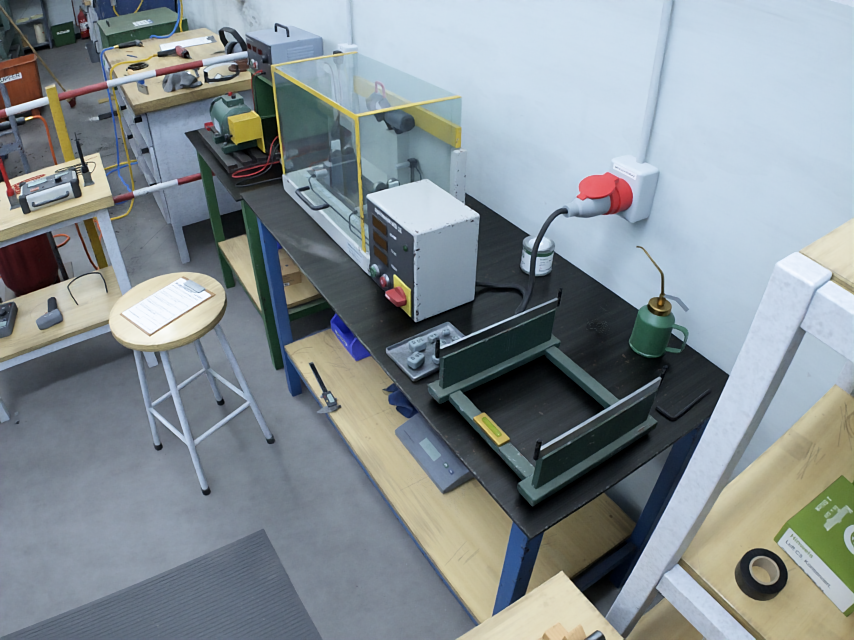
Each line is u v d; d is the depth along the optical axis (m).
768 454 0.745
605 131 1.190
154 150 2.510
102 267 2.365
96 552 1.576
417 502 1.497
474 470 0.915
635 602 0.673
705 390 1.056
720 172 0.987
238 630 1.425
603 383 1.072
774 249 0.942
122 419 2.010
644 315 1.099
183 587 1.514
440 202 1.177
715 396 1.043
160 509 1.720
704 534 0.651
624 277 1.289
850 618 0.542
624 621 0.707
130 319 1.514
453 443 0.959
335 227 1.420
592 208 1.075
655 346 1.109
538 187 1.438
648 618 0.947
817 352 0.923
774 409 1.039
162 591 1.496
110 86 2.009
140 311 1.540
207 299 1.592
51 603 1.422
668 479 1.235
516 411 1.016
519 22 1.283
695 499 0.534
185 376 2.200
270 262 1.776
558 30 1.193
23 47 7.475
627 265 1.269
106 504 1.717
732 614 0.575
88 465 1.834
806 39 0.757
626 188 1.104
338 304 1.253
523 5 1.251
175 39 3.322
